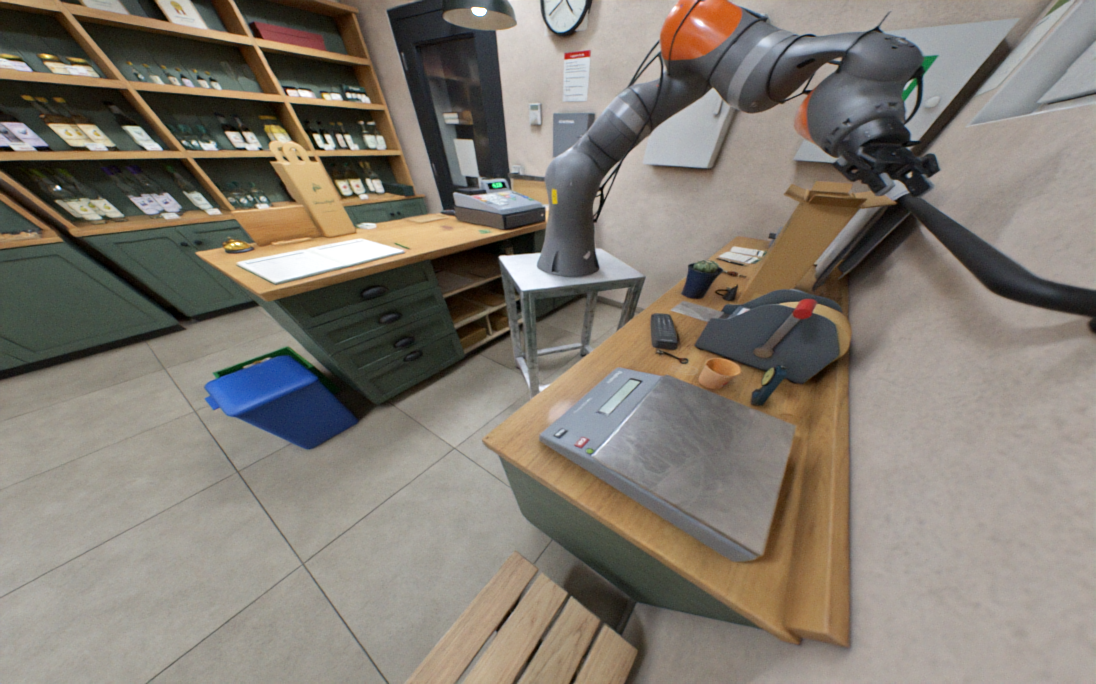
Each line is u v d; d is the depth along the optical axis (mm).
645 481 354
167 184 1869
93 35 1473
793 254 735
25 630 810
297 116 2141
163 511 1071
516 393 1611
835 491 354
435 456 1282
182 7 1552
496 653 543
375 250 1133
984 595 192
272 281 889
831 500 346
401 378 1449
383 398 1418
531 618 584
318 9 1904
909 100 976
